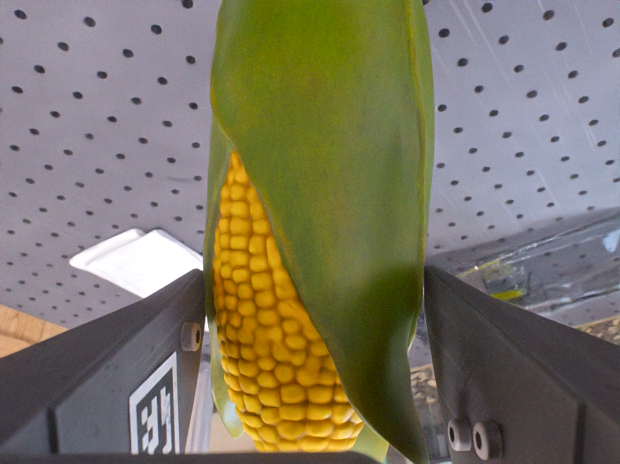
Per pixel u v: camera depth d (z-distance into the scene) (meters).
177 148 0.363
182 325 0.109
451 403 0.108
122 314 0.094
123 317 0.092
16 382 0.067
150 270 0.481
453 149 0.369
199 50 0.299
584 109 0.341
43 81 0.315
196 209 0.421
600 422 0.059
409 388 0.119
